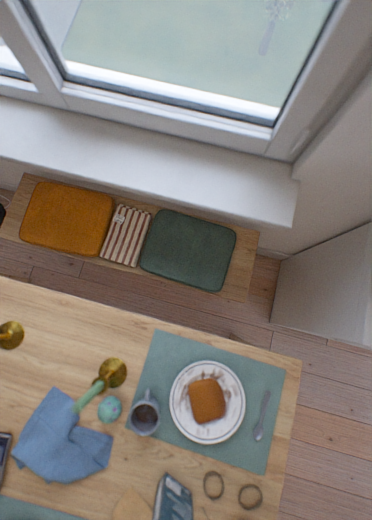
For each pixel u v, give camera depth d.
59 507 0.644
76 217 1.069
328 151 0.569
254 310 1.467
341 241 0.929
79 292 1.493
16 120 0.746
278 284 1.462
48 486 0.653
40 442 0.659
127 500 0.639
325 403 1.371
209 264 1.027
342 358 1.414
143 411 0.678
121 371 0.698
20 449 0.658
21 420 0.683
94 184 1.153
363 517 1.270
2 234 1.095
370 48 0.393
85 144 0.729
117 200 1.122
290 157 0.689
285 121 0.547
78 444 0.666
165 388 0.694
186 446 0.666
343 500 1.285
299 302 1.138
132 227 1.066
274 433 0.674
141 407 0.679
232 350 0.714
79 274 1.513
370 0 0.324
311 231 1.024
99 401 0.691
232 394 0.679
